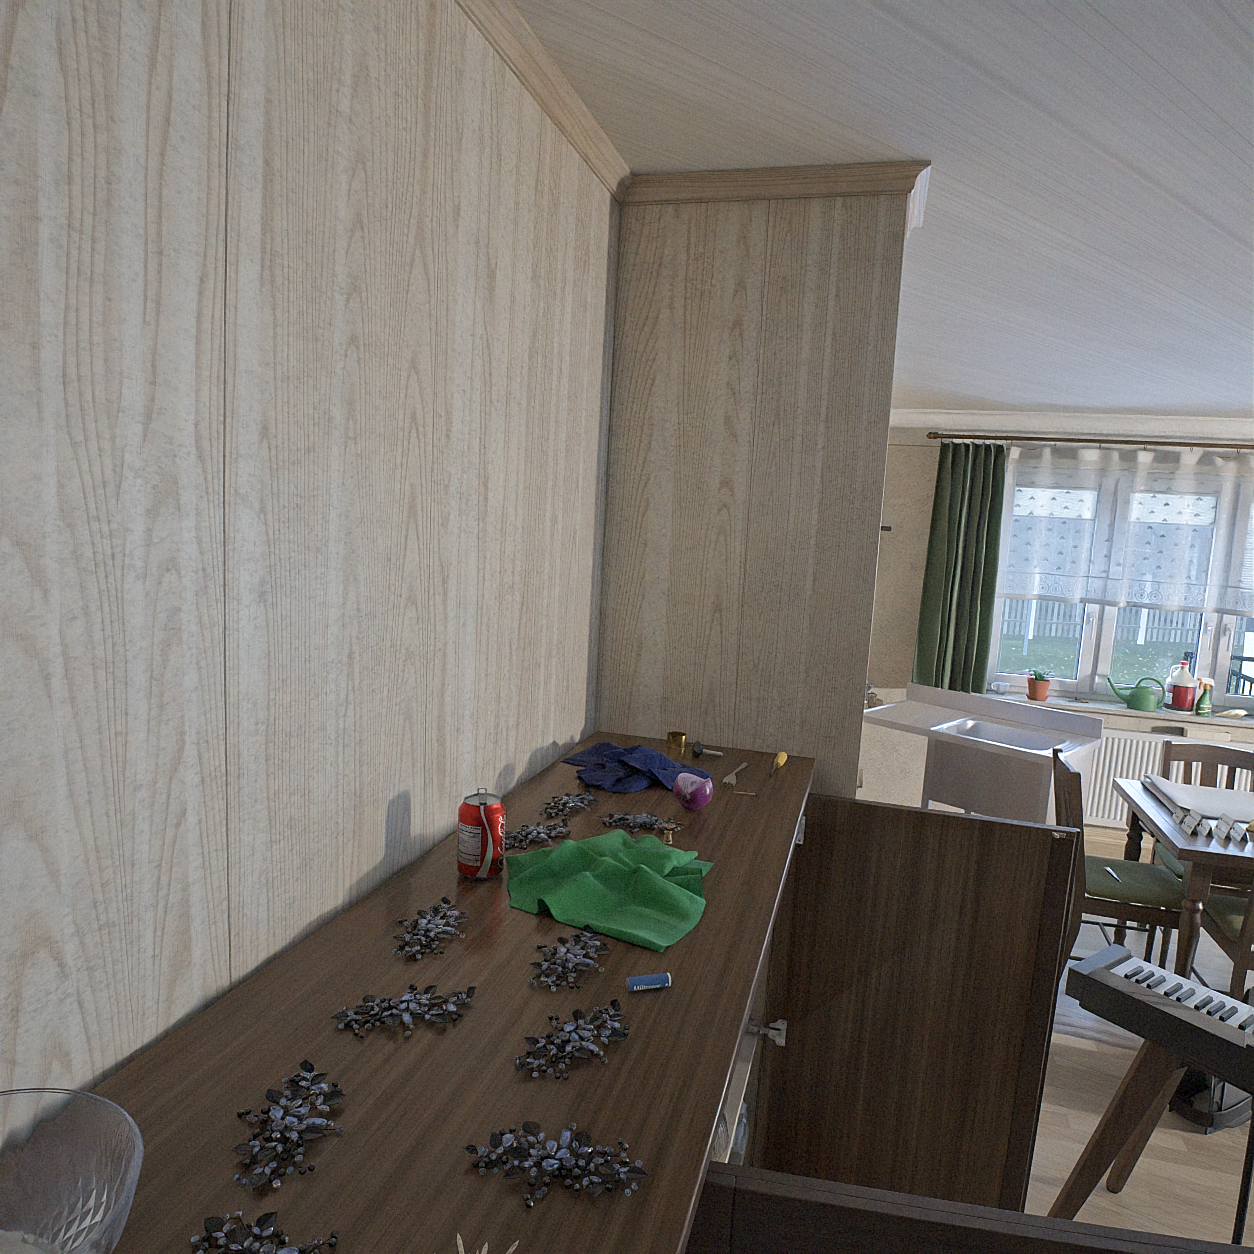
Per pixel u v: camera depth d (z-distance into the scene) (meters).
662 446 1.923
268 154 0.831
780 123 1.552
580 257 1.682
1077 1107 2.671
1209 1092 2.762
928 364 3.721
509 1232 0.593
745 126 1.573
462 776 1.379
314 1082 0.730
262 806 0.913
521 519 1.518
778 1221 0.713
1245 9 1.108
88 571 0.682
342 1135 0.678
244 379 0.832
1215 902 3.171
